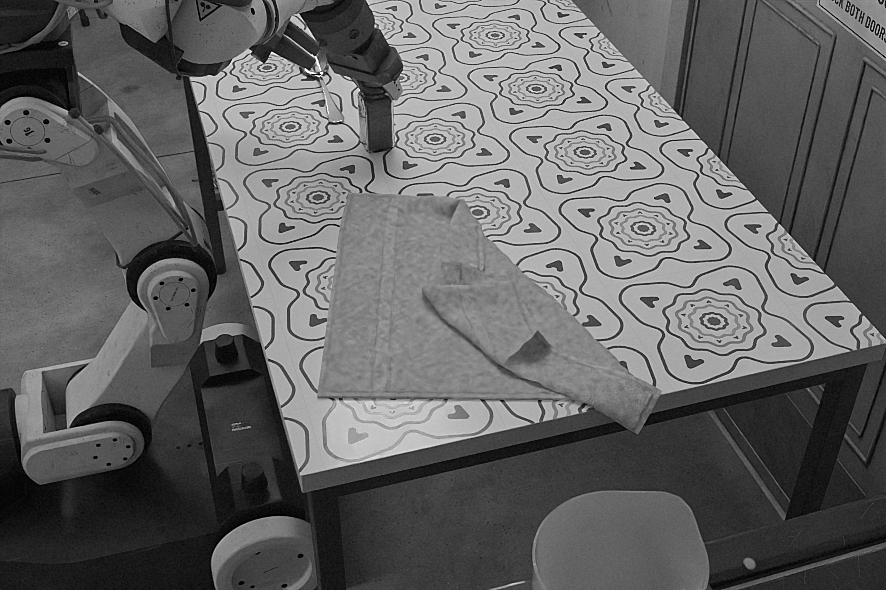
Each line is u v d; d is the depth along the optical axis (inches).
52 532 75.74
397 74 63.05
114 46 146.44
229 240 112.94
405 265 58.81
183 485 79.03
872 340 54.33
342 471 48.33
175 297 69.27
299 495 77.81
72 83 61.69
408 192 64.41
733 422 90.75
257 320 55.65
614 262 59.23
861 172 68.34
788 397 81.78
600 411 50.63
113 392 74.87
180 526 76.17
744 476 88.32
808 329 54.99
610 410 50.49
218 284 107.43
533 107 71.94
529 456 90.09
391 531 84.23
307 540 75.26
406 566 81.72
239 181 65.36
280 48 63.56
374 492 87.21
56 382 79.52
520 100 72.64
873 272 69.09
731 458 89.81
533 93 73.36
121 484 79.09
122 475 79.75
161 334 71.16
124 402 75.66
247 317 103.61
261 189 64.70
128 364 73.78
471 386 51.71
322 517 50.38
